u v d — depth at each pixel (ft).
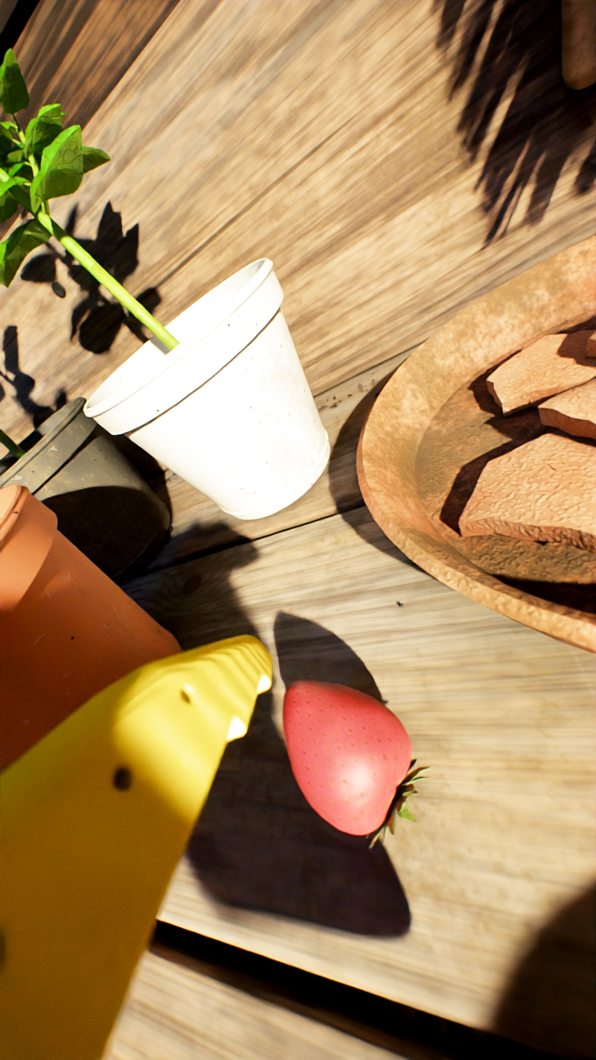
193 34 0.408
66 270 0.603
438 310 0.582
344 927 0.220
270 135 0.459
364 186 0.484
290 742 0.231
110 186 0.515
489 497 0.298
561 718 0.227
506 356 0.445
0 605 0.230
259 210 0.516
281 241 0.539
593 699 0.225
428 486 0.378
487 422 0.391
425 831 0.228
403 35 0.392
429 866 0.217
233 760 0.328
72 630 0.283
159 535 0.663
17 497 0.285
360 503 0.468
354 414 0.601
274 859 0.262
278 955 0.229
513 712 0.242
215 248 0.555
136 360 0.563
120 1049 0.239
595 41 0.348
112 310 0.642
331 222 0.516
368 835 0.242
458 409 0.430
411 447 0.418
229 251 0.556
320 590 0.400
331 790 0.205
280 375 0.420
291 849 0.260
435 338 0.446
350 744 0.210
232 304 0.342
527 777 0.219
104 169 0.502
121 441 0.865
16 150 0.367
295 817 0.272
